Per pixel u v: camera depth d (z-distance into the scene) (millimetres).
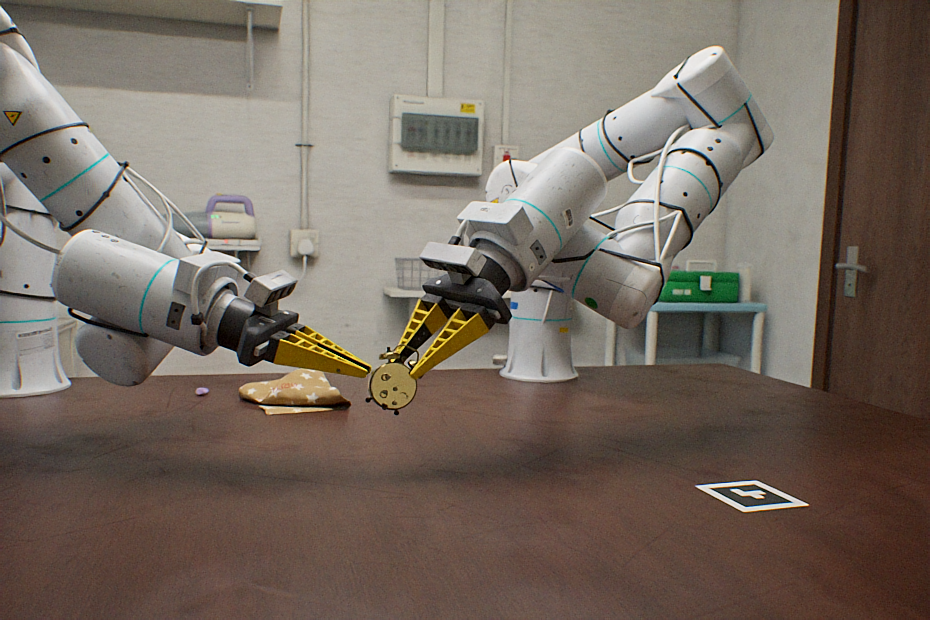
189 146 2361
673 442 1074
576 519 768
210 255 918
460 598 594
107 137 2298
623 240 1052
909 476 945
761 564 672
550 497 831
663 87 1225
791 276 2534
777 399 1393
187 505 776
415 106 2447
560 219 969
